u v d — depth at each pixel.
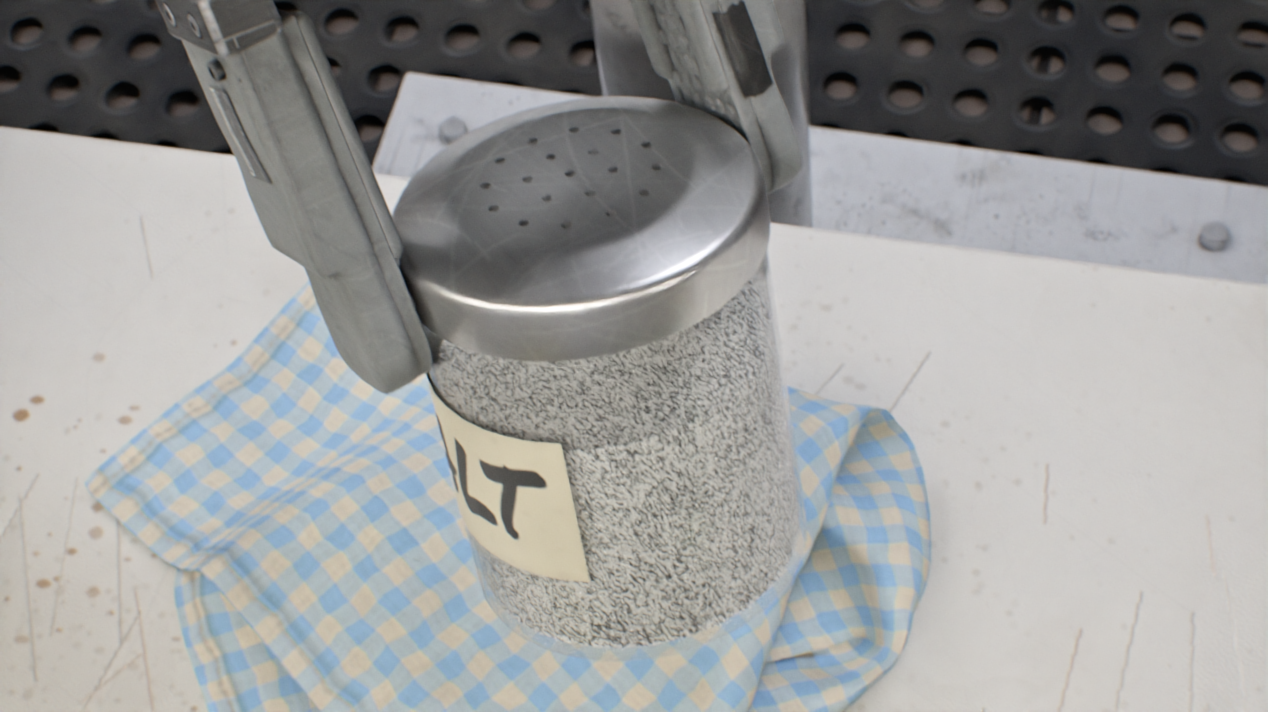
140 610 0.617
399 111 1.845
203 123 1.871
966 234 1.747
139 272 0.672
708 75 0.494
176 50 1.911
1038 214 1.751
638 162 0.485
